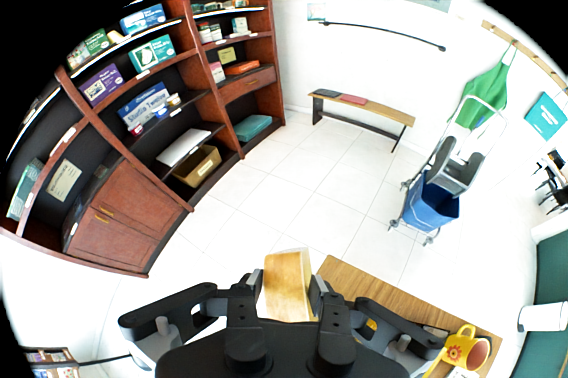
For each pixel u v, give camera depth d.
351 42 0.741
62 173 0.297
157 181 0.833
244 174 1.419
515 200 1.397
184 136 1.007
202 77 0.639
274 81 1.099
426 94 0.918
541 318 0.558
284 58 1.102
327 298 0.095
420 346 0.054
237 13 0.374
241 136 1.365
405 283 1.082
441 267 1.113
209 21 0.346
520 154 0.714
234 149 1.367
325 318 0.066
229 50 0.720
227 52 0.726
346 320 0.065
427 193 1.121
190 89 0.764
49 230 0.280
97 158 0.506
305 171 1.419
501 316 0.909
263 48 0.779
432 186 1.038
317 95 1.268
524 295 0.942
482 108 0.679
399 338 0.065
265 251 1.171
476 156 0.671
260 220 1.255
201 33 0.356
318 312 0.105
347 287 0.362
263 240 1.200
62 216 0.388
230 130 1.123
